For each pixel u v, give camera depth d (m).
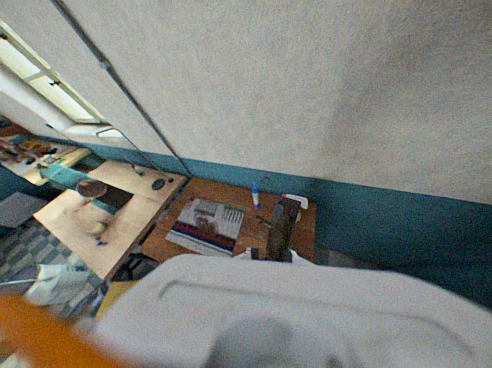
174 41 0.304
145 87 0.444
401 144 0.303
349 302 0.063
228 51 0.282
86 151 1.328
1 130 1.570
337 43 0.219
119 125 0.724
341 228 0.746
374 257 0.914
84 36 0.365
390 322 0.055
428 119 0.253
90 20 0.334
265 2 0.213
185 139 0.603
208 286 0.078
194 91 0.389
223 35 0.264
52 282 1.112
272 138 0.422
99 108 0.658
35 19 0.388
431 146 0.286
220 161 0.644
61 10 0.325
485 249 0.473
